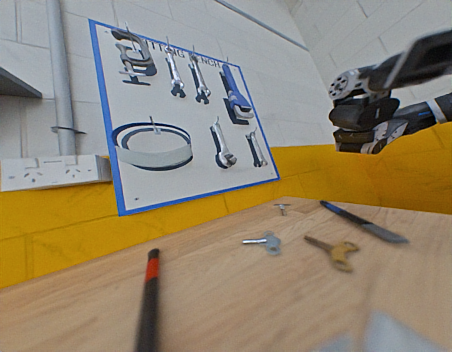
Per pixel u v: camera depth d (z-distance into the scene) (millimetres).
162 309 107
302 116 671
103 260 209
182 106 361
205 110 392
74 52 297
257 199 406
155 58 366
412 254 119
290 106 647
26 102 240
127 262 190
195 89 397
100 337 93
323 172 613
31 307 134
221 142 343
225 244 194
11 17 264
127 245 247
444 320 72
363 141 269
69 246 215
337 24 797
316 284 106
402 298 85
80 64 295
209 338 82
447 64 96
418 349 62
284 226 220
